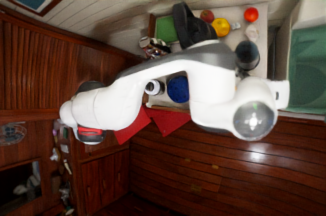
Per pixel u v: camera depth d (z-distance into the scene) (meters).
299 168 1.003
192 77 0.276
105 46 1.208
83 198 1.283
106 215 1.421
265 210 1.128
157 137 1.751
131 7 0.631
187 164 1.562
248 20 0.471
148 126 1.812
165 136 1.695
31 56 0.706
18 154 1.115
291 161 1.032
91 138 0.435
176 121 1.608
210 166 1.430
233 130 0.225
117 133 1.080
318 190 0.953
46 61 0.790
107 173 1.546
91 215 1.370
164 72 0.288
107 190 1.554
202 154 1.475
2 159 1.027
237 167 1.286
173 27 0.587
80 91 0.455
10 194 1.085
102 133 0.458
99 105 0.325
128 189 1.994
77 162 1.228
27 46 0.680
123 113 0.322
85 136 0.428
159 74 0.293
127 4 0.604
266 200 1.126
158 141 1.745
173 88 0.597
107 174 1.546
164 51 0.521
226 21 0.486
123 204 1.649
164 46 0.516
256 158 1.193
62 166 1.287
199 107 0.282
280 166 1.076
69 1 0.555
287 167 1.046
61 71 0.897
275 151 1.103
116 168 1.669
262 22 0.465
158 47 0.498
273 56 0.639
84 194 1.275
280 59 0.523
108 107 0.319
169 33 0.598
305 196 0.988
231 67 0.246
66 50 0.894
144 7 0.629
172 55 0.273
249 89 0.226
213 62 0.239
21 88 0.684
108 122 0.333
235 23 0.506
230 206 1.301
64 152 1.294
